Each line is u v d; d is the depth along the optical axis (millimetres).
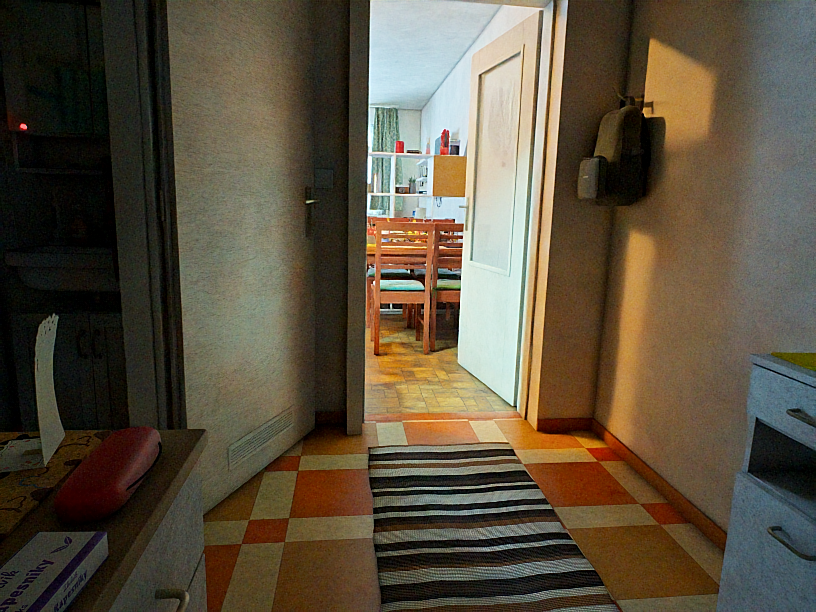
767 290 1533
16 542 455
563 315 2489
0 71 2151
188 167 1587
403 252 3684
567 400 2570
